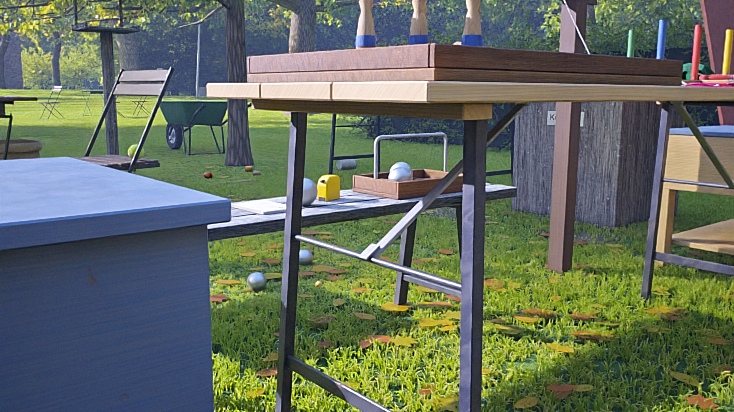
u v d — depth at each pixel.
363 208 1.770
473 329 0.997
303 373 1.373
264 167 6.605
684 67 2.072
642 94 1.135
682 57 6.678
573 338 2.021
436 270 2.791
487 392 1.663
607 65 1.145
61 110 21.516
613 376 1.796
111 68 5.098
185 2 14.823
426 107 0.945
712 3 3.202
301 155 1.341
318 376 1.331
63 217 0.543
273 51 41.197
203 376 0.664
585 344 1.975
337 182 1.895
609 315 2.236
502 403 1.597
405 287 2.312
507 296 2.487
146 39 41.207
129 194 0.661
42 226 0.532
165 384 0.639
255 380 1.711
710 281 2.563
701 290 2.506
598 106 3.680
